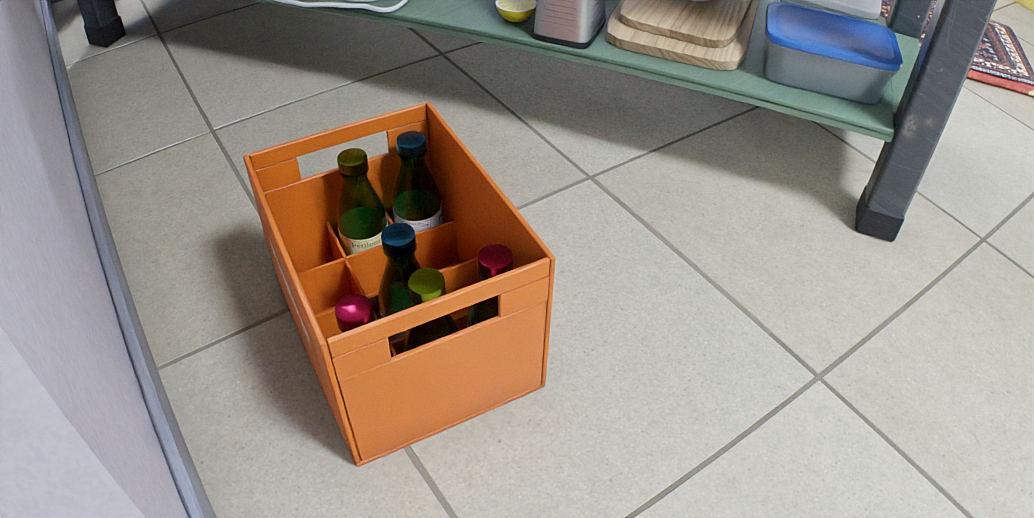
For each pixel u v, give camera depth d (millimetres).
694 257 878
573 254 874
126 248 852
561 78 1164
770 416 717
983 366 767
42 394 277
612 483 659
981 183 1023
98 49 1224
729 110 1120
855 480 663
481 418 705
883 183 861
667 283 845
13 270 307
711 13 944
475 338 620
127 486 358
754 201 960
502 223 676
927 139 799
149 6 1352
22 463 290
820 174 1012
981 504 640
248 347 753
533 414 711
